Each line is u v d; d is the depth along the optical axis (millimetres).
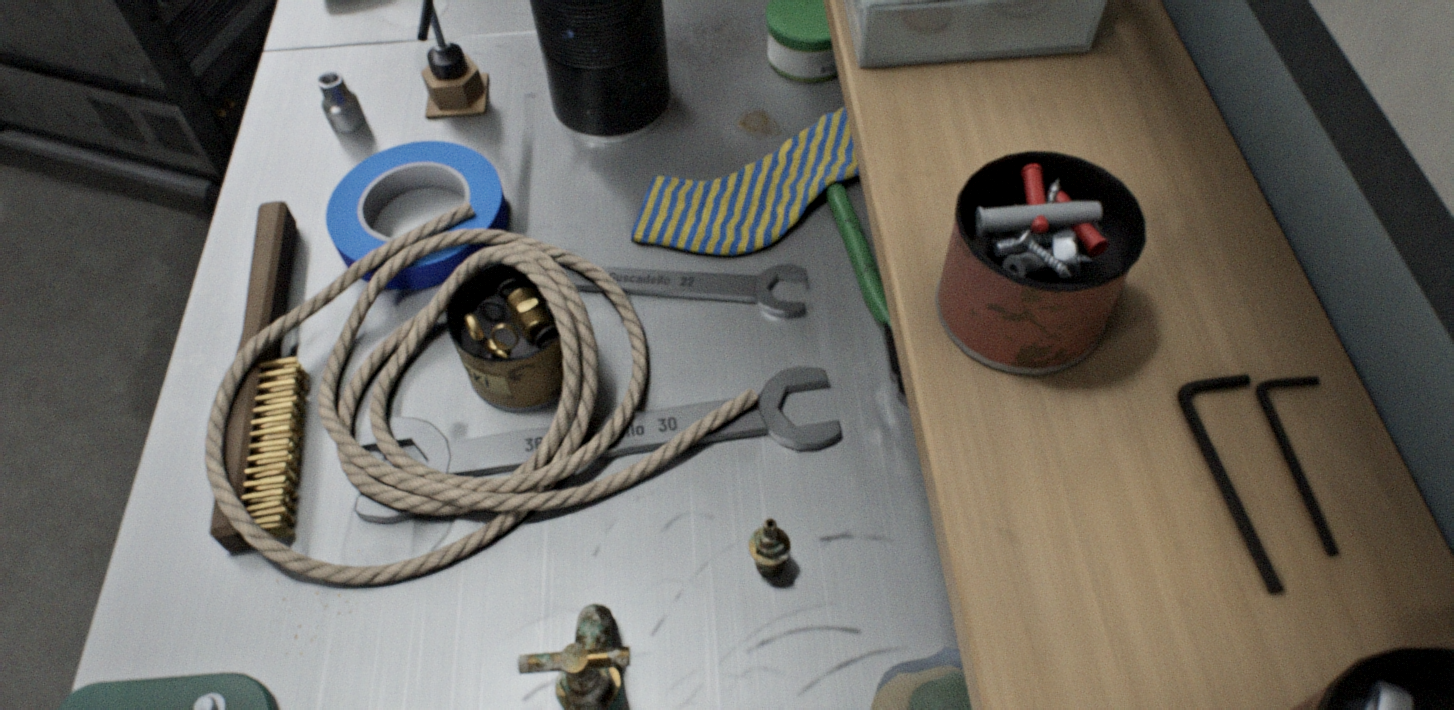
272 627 584
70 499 1671
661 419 646
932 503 339
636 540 607
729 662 562
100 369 1823
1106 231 353
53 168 2133
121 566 610
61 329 1880
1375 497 322
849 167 764
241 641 580
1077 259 328
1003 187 359
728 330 695
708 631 573
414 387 678
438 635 578
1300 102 375
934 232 394
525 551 606
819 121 801
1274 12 387
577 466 616
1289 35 378
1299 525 318
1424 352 320
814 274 721
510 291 679
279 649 577
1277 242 384
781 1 831
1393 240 330
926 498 616
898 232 395
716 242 730
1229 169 407
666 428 642
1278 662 293
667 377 674
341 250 719
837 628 571
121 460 1710
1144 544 316
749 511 615
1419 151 315
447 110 831
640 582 591
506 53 877
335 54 885
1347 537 315
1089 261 346
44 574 1594
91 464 1708
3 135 1997
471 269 668
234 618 588
